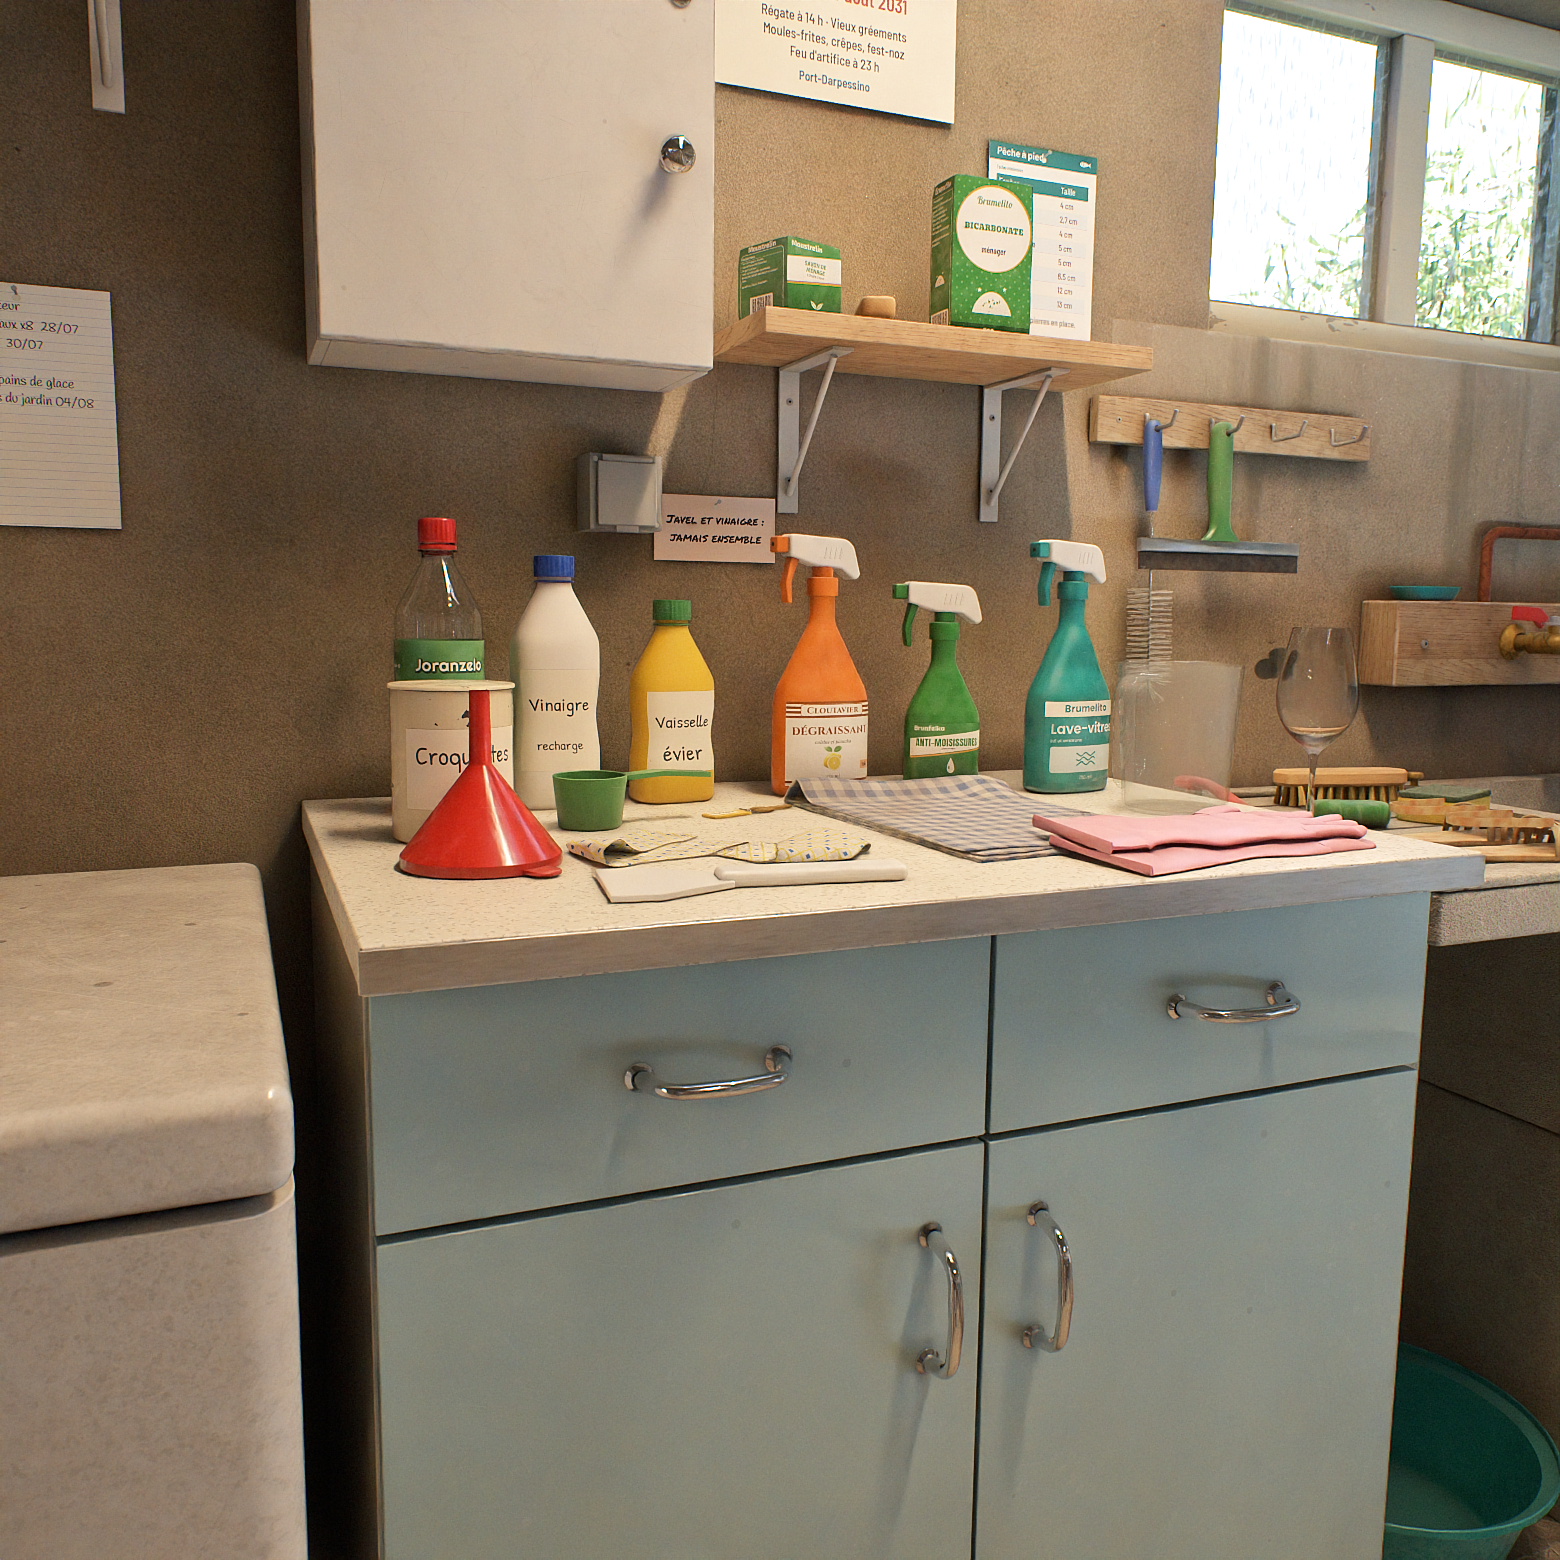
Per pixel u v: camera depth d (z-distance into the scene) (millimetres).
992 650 1594
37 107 1150
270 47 1214
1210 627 1718
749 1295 922
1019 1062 988
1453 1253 1725
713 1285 910
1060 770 1404
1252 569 1667
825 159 1436
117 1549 639
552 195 1181
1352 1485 1189
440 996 812
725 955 837
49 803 1218
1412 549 1840
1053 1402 1041
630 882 905
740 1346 924
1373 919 1114
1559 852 1299
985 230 1383
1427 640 1780
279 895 1307
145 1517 642
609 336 1216
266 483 1257
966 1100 974
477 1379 851
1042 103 1531
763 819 1219
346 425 1279
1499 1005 1634
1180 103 1604
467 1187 833
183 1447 645
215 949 893
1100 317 1596
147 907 1012
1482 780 1901
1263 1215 1105
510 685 1087
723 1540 938
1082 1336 1044
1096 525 1630
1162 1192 1059
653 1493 911
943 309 1393
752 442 1443
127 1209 620
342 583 1295
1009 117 1517
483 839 945
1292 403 1727
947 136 1489
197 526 1239
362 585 1302
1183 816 1126
